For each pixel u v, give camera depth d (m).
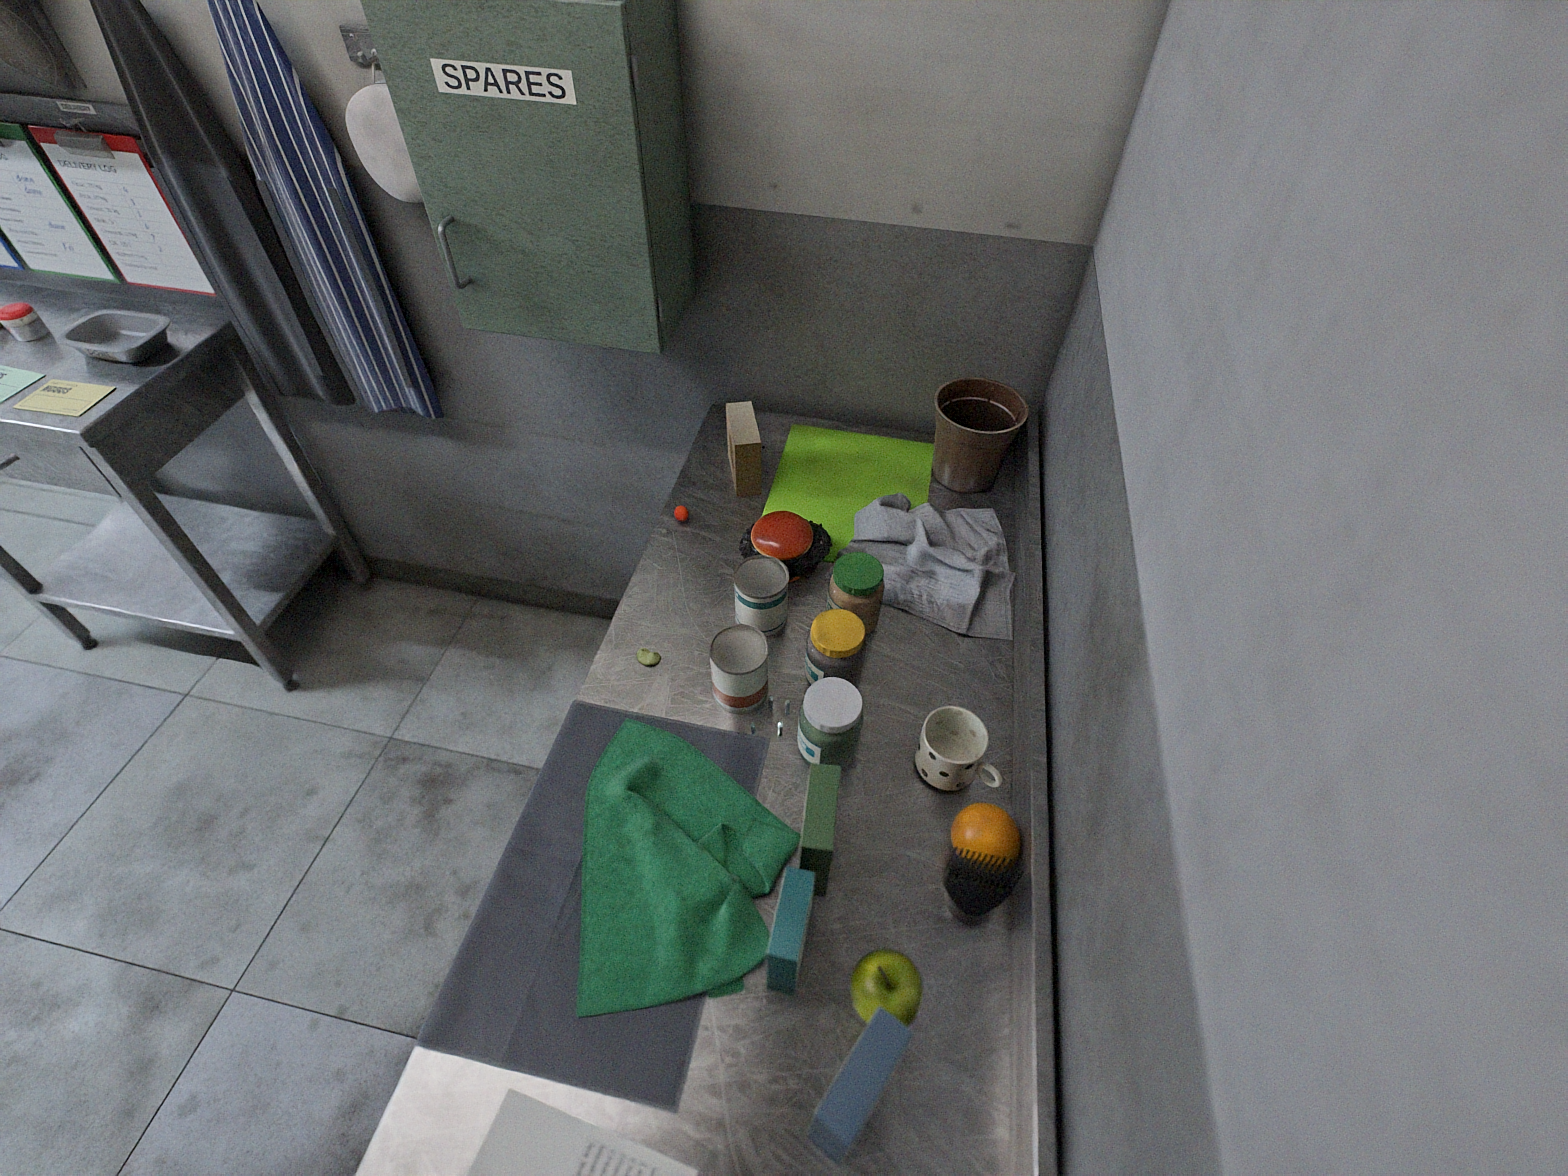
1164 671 0.655
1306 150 0.552
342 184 1.376
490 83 1.050
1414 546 0.370
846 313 1.423
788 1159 0.765
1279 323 0.549
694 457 1.490
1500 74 0.365
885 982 0.821
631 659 1.168
